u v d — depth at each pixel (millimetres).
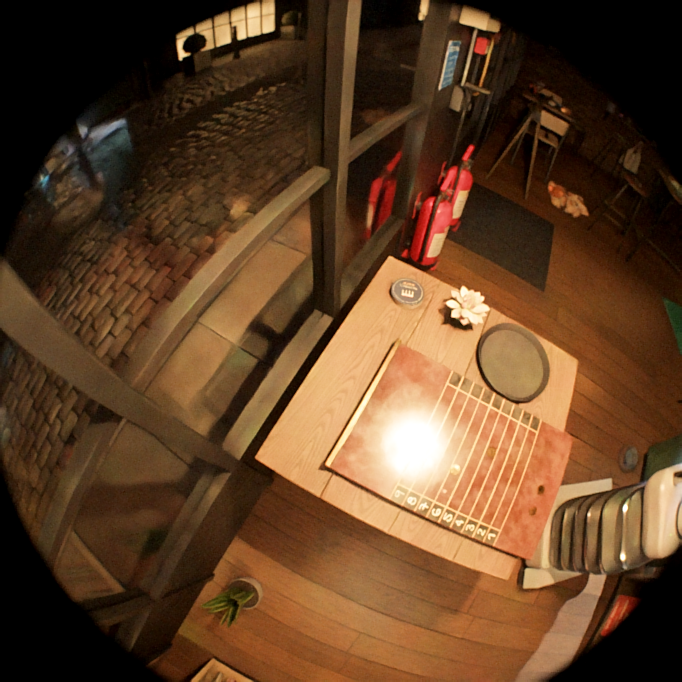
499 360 888
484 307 868
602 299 2048
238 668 976
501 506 706
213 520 933
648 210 3036
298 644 1084
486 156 2728
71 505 306
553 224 2353
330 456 725
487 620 1158
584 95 2481
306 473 739
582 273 2135
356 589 1233
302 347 1037
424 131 914
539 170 2779
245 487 1114
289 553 1286
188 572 890
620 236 2497
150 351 406
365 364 862
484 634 1121
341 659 1060
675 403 1720
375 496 727
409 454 753
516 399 821
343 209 711
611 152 2944
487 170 2594
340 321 1248
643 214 2915
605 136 2803
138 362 397
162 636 838
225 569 1219
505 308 1903
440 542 686
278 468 739
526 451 767
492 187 2467
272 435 770
